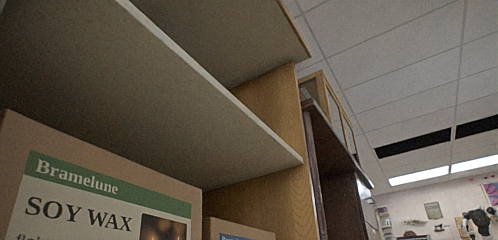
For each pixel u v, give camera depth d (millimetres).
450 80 3345
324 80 2252
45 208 282
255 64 940
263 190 828
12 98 471
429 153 5203
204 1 729
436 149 5065
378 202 7334
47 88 454
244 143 659
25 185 272
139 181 394
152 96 488
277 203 791
